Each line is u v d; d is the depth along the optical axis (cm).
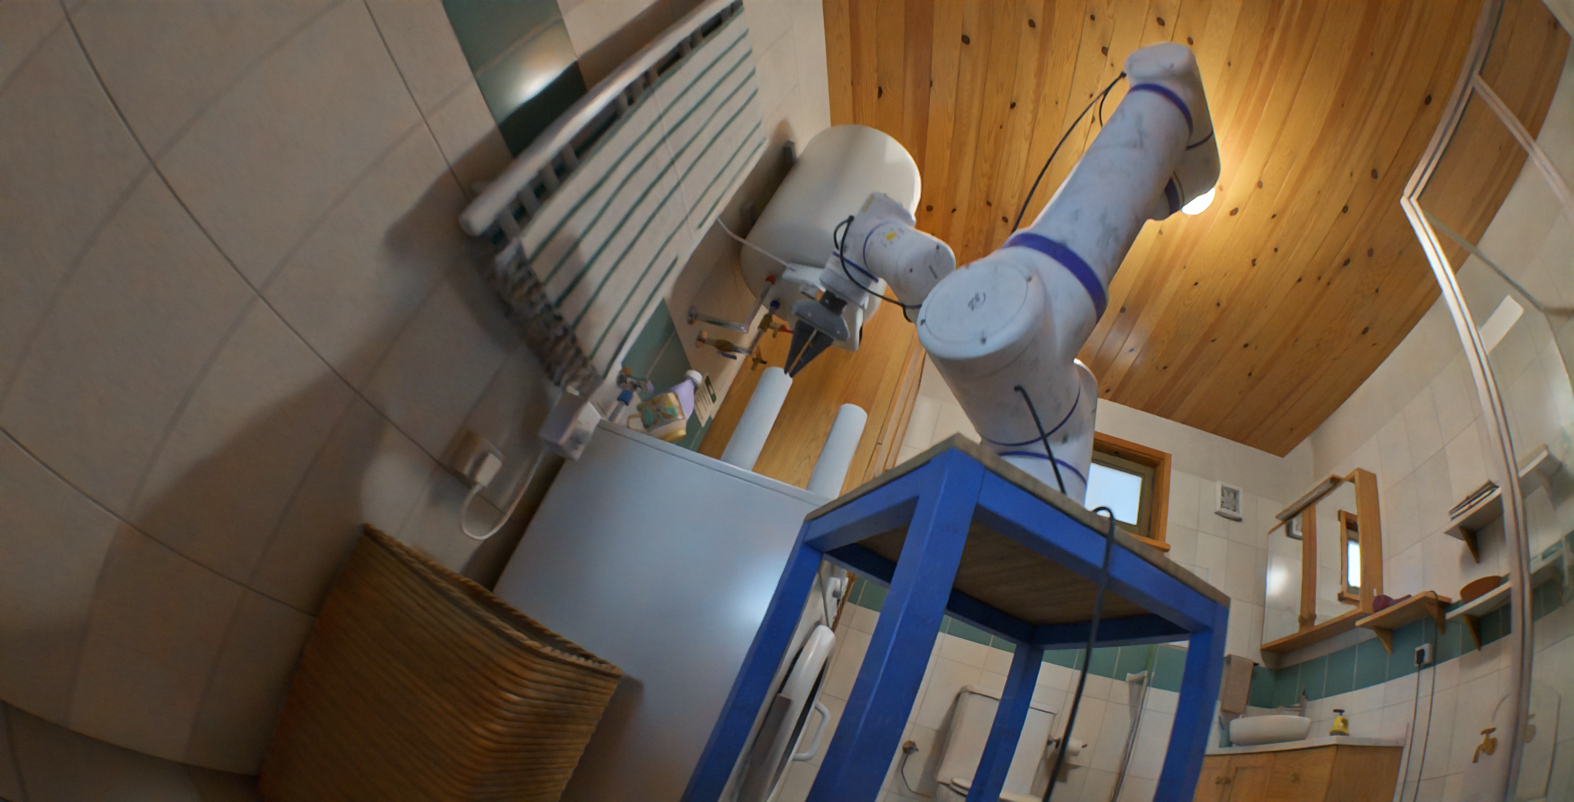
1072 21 132.1
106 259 24.6
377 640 52.5
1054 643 73.6
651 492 95.3
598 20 78.8
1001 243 218.6
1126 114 65.9
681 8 97.5
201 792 31.1
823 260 136.4
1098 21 127.8
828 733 200.2
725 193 125.9
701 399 163.3
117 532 28.7
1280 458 229.3
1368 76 83.6
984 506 44.9
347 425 59.5
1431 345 115.8
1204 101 66.3
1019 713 73.4
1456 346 99.3
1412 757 66.2
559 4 69.8
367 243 56.0
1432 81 65.4
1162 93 64.6
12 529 14.7
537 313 79.0
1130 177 61.7
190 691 36.3
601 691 68.3
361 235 54.8
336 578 57.4
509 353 86.5
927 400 277.5
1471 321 50.6
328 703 48.1
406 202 59.6
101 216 22.8
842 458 107.6
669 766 70.4
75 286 21.7
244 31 30.6
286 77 37.8
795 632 80.2
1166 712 178.6
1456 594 76.5
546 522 94.1
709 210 118.0
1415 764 63.0
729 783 68.7
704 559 87.8
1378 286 130.7
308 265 48.9
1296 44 94.5
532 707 53.4
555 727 58.7
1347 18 75.9
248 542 46.5
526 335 89.3
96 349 25.3
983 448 46.7
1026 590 68.2
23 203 13.2
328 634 53.2
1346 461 168.0
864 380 177.0
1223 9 101.9
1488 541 66.9
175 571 36.2
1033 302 54.5
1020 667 77.3
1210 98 126.8
